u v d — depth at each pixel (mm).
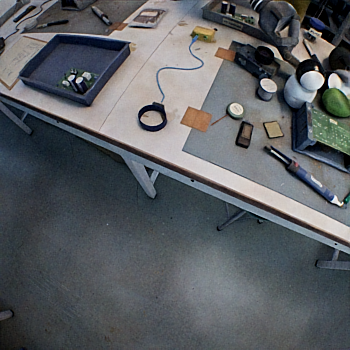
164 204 1166
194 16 554
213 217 1137
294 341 855
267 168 378
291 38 359
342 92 366
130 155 496
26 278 1003
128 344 898
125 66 475
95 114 428
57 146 1303
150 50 493
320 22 458
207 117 415
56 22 574
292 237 1081
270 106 426
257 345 873
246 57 434
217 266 1048
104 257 1069
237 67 466
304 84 344
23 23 651
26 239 1090
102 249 1084
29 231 1108
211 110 421
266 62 419
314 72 311
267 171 376
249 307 961
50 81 469
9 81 491
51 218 1140
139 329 932
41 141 1322
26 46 554
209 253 1073
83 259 1063
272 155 387
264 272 1024
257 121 413
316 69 308
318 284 970
